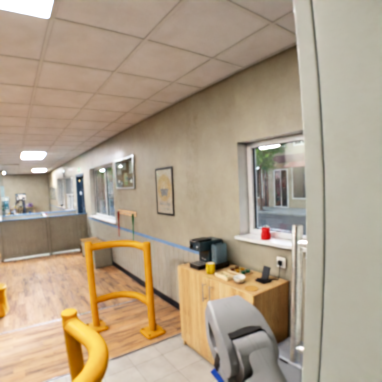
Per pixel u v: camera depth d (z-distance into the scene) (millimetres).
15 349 2619
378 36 171
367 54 179
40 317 3361
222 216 2723
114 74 2314
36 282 4717
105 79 2423
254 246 2389
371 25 174
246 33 1737
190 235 3220
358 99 188
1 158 7284
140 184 4297
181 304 2668
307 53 220
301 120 1914
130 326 3142
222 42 1857
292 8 1453
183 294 2622
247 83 2315
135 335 2936
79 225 7237
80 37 1672
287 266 2104
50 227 6805
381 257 182
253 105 2282
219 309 416
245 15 1528
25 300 3905
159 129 3674
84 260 6206
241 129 2422
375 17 171
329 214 215
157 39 1779
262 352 353
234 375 354
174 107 3324
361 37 181
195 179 3062
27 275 5121
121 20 1525
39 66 2014
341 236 207
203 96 2837
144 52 1957
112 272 5267
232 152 2542
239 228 2533
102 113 3576
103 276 5032
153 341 2806
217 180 2750
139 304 3764
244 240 2420
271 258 2235
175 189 3431
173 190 3470
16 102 2812
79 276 5050
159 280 3970
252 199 2543
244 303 432
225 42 1858
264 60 2137
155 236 3984
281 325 2056
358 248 196
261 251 2324
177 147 3327
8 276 5054
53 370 2306
